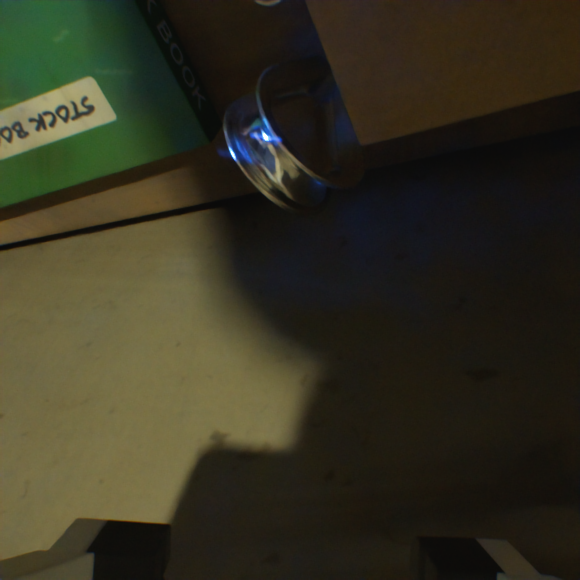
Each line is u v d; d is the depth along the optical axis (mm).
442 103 209
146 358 366
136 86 389
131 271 449
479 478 239
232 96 404
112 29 370
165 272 432
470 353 286
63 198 484
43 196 487
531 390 260
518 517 223
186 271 423
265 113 308
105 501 295
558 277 302
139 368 362
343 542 238
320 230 405
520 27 190
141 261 455
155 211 472
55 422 351
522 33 191
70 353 398
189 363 350
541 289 300
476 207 366
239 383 324
